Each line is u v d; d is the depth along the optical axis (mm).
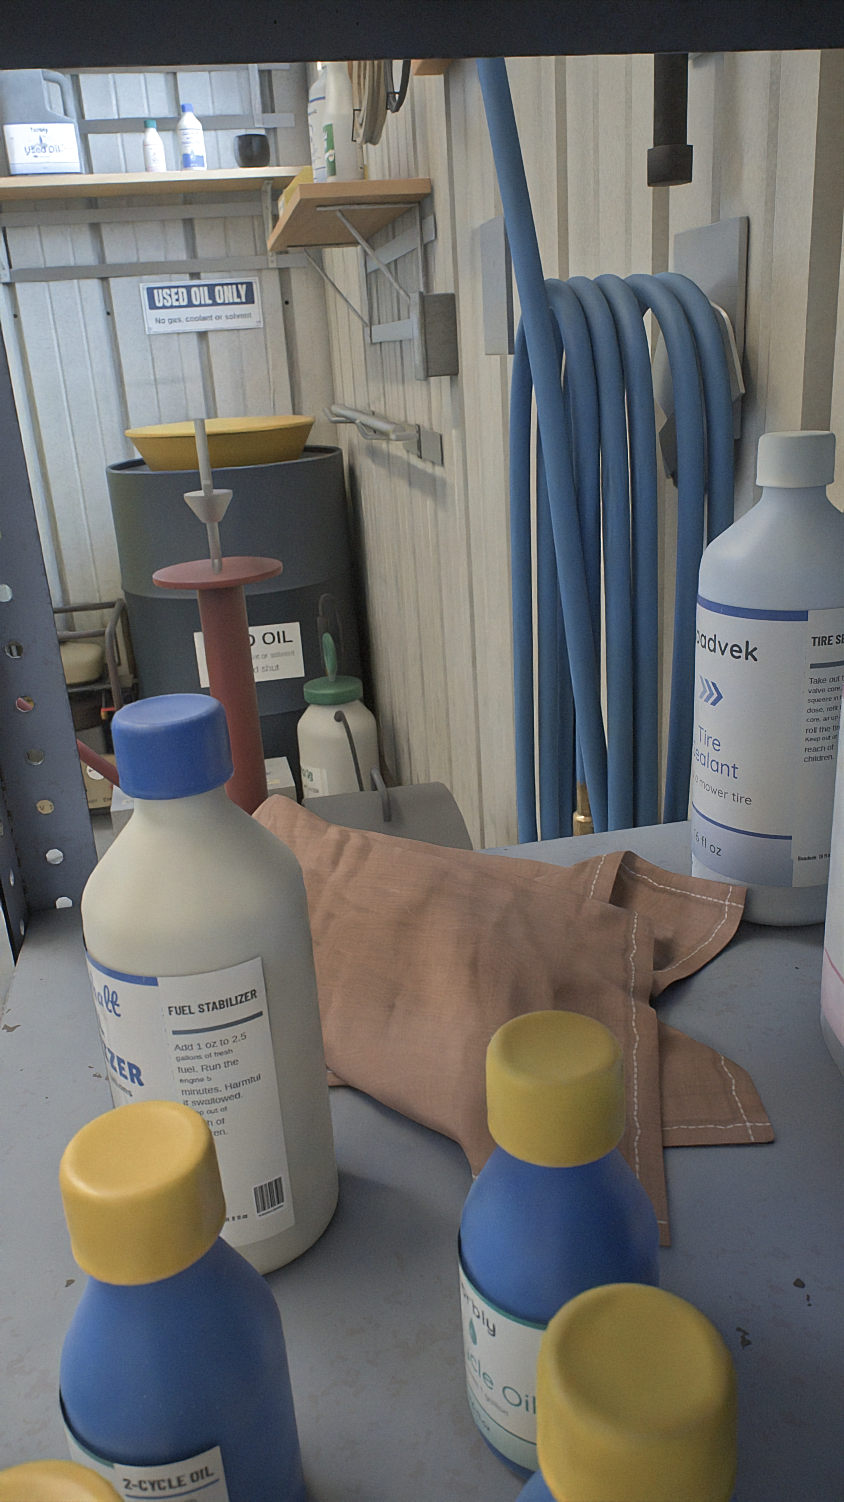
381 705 2752
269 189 2622
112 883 259
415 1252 294
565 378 791
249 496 2424
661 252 803
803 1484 229
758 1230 294
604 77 852
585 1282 211
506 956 397
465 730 1718
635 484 650
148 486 2435
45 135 2484
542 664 876
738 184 667
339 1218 307
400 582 2195
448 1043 355
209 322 2831
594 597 672
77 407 2843
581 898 434
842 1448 236
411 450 1865
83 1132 197
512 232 626
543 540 840
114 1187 184
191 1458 191
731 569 403
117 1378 191
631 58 804
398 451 2026
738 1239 292
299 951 273
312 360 2913
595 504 653
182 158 2570
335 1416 250
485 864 487
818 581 389
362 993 386
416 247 1616
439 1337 269
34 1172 333
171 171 2514
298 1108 280
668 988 405
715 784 433
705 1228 296
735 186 671
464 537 1555
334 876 443
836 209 589
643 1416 141
